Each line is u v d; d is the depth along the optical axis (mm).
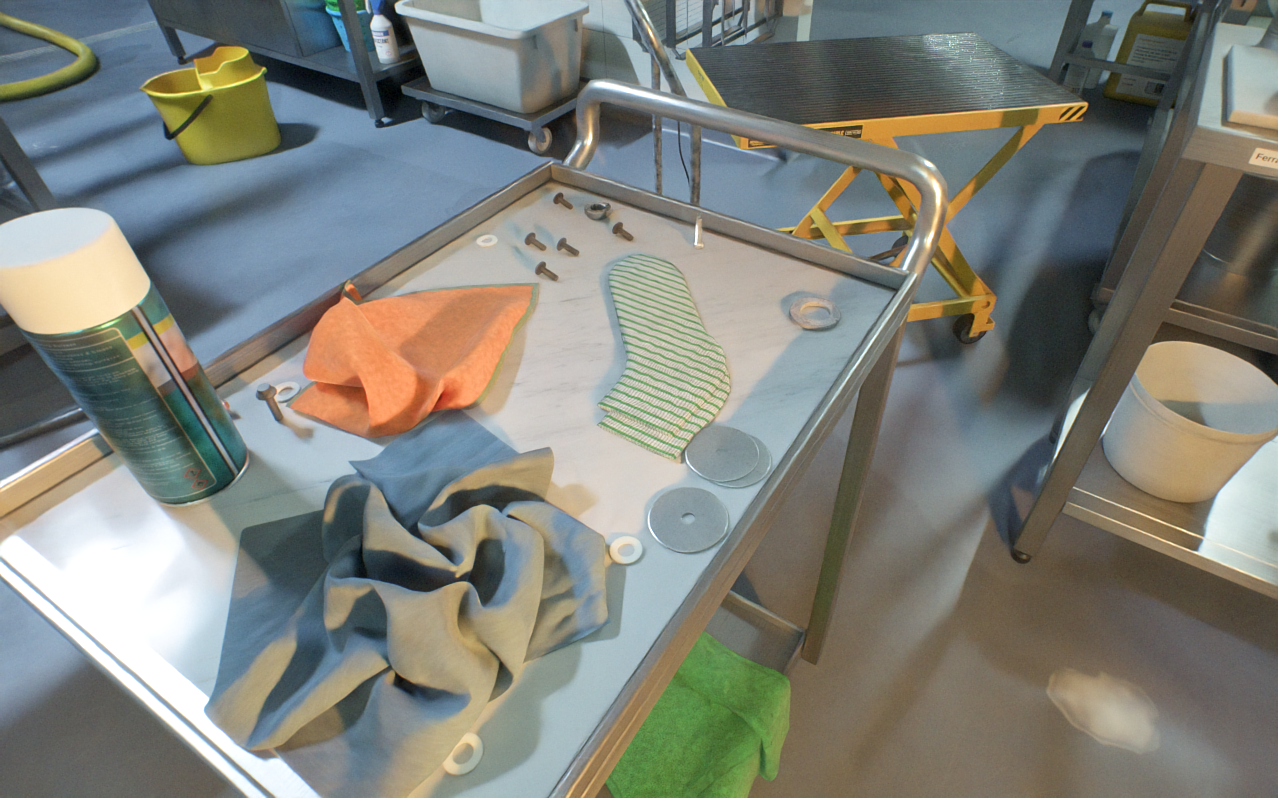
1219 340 1893
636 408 539
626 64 2741
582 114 813
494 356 573
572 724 374
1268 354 1853
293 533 458
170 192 2411
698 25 2337
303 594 426
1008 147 1519
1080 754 1121
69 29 3634
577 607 418
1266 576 1134
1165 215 1231
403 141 2723
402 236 2221
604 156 2643
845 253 677
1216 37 1051
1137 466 1242
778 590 1330
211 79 2433
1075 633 1271
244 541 453
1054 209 2401
